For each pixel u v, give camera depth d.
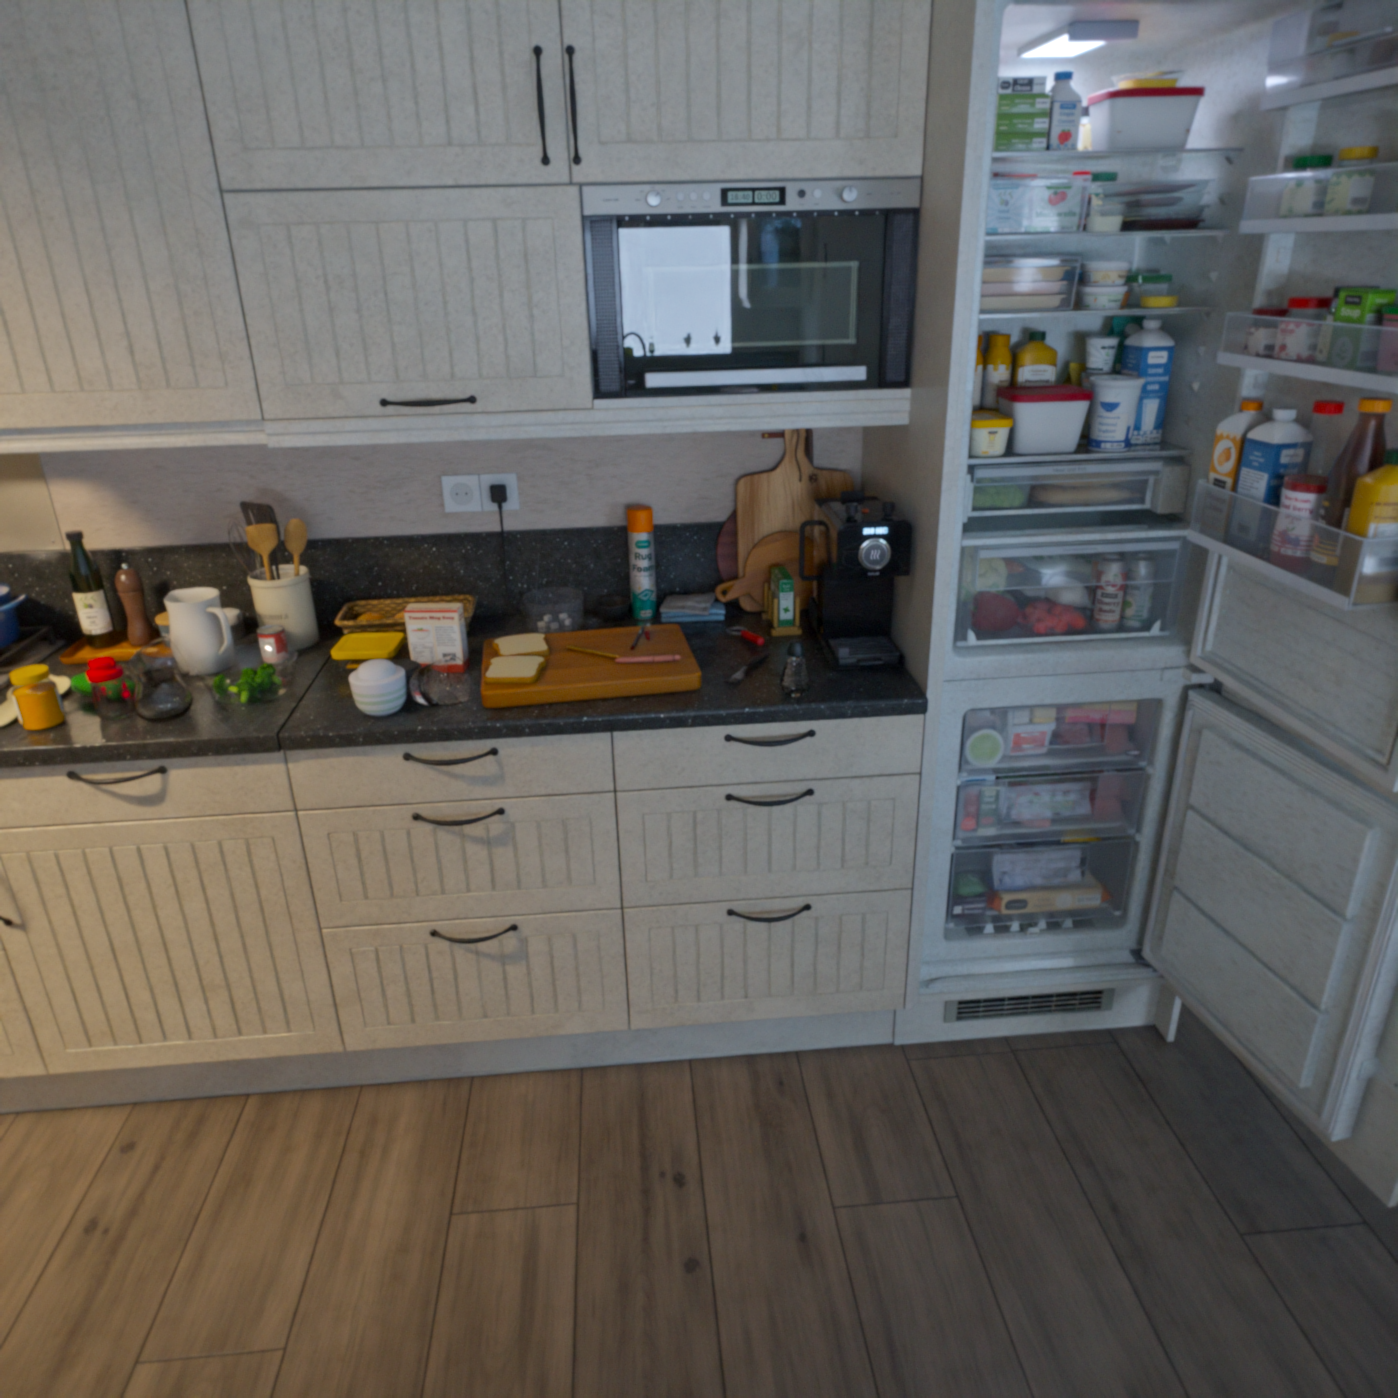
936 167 1.726
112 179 1.699
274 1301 1.814
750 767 1.973
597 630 2.202
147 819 1.919
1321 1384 1.642
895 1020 2.333
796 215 1.811
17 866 1.926
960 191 1.617
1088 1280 1.815
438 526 2.342
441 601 2.350
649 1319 1.767
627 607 2.356
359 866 1.989
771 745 1.912
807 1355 1.704
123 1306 1.813
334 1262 1.882
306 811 1.934
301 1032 2.131
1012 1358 1.691
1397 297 1.468
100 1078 2.219
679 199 1.777
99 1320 1.790
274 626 2.183
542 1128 2.158
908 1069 2.288
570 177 1.772
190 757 1.849
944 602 1.895
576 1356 1.711
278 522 2.309
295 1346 1.739
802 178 1.787
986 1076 2.263
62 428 1.862
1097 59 1.999
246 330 1.811
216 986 2.067
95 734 1.860
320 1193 2.021
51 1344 1.752
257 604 2.198
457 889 2.026
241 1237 1.935
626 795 1.975
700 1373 1.681
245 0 1.618
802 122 1.750
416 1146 2.122
